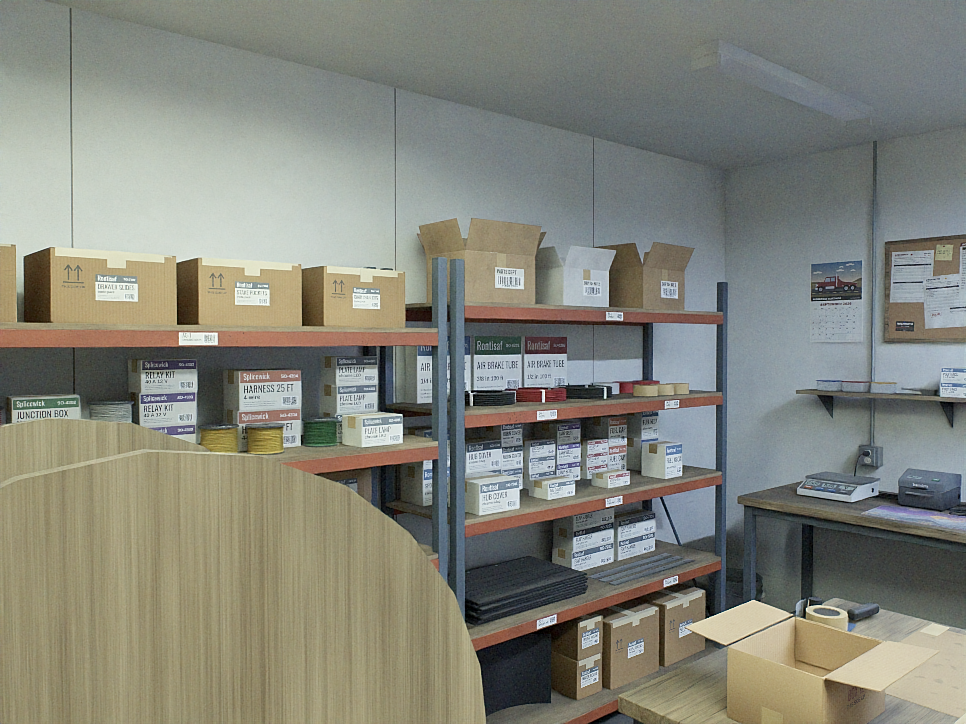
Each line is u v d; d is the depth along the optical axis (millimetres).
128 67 2551
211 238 2740
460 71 3032
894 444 4047
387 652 433
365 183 3139
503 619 3048
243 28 2610
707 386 4698
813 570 4390
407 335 2672
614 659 3488
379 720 430
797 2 2409
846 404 4235
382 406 3184
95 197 2494
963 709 1774
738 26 2595
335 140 3048
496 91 3275
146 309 2197
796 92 3138
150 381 2329
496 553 3627
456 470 2821
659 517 4417
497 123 3586
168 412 2366
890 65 2957
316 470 2458
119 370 2551
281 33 2653
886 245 4037
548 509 3127
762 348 4609
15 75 2343
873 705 1733
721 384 3915
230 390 2557
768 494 4000
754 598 3967
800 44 2751
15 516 315
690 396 3740
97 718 337
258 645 384
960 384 3640
